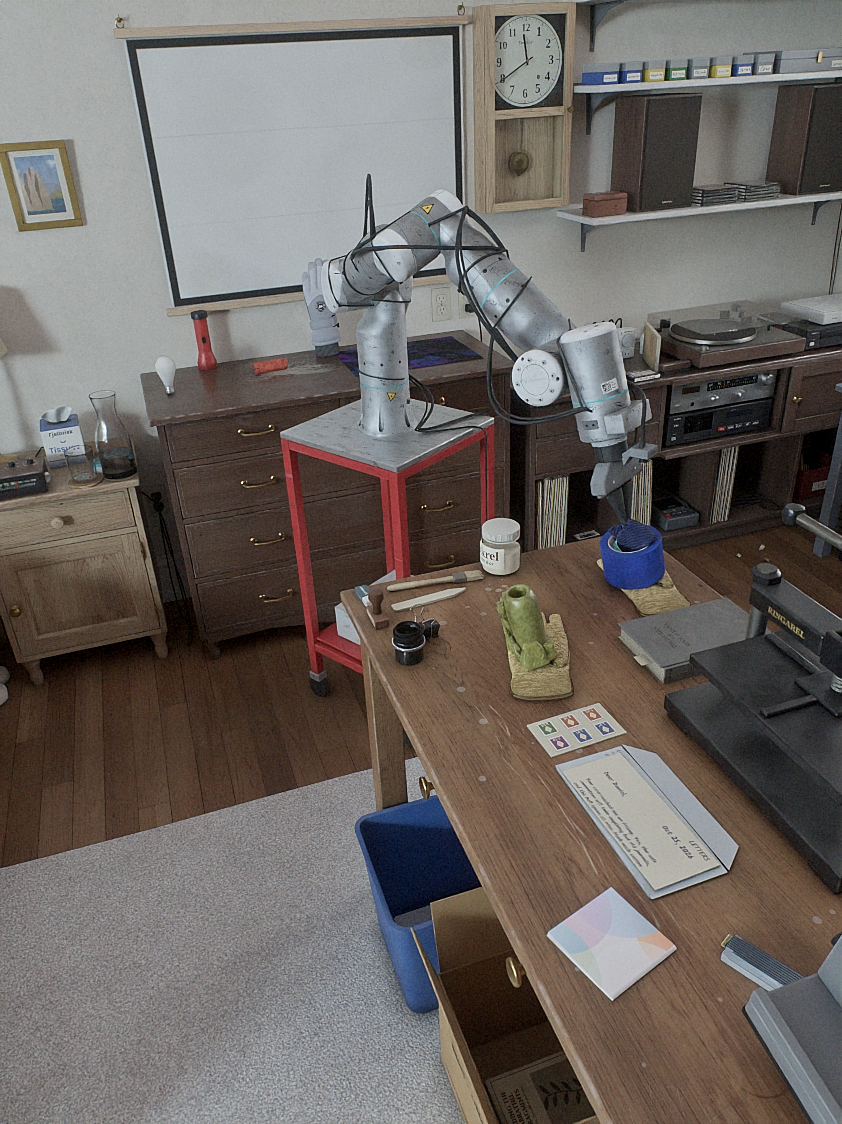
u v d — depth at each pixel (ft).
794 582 10.142
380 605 5.029
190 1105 5.249
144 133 8.140
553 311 5.236
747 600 9.856
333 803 7.381
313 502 8.776
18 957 6.211
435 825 6.132
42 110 7.849
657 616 4.815
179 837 7.131
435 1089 5.261
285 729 8.285
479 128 8.983
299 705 8.593
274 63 8.217
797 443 10.684
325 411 8.368
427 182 9.171
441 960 4.976
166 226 8.564
